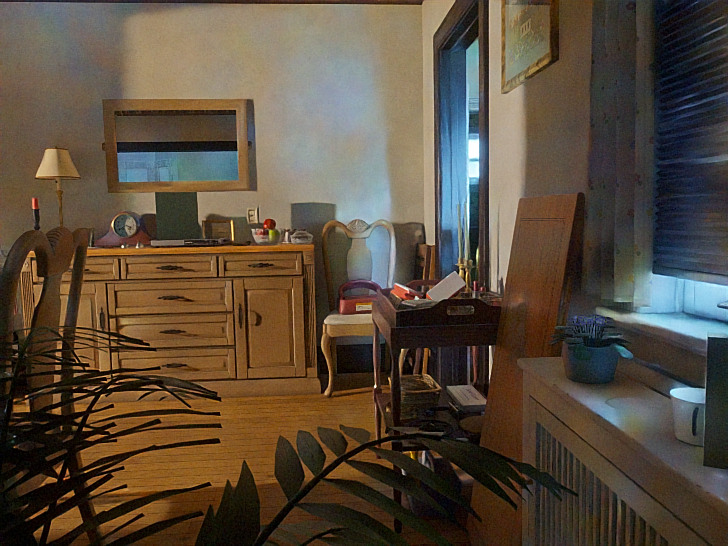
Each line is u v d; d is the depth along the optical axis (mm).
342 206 4235
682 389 964
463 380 3799
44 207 4082
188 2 4029
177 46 4052
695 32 1223
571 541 1247
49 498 206
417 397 2488
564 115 1848
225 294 3745
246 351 3785
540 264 1748
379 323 2415
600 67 1396
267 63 4107
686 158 1273
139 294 3704
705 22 1202
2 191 4052
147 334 3728
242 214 4188
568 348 1233
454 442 192
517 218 2001
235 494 196
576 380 1260
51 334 1723
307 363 3830
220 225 4088
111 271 3679
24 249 1459
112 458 220
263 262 3745
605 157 1360
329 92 4156
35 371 1643
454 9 3135
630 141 1298
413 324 2076
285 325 3789
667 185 1350
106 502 2407
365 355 4329
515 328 1883
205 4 4040
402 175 4248
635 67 1282
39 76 4002
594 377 1239
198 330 3750
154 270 3698
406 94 4198
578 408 1139
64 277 3656
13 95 4001
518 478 185
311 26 4106
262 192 4184
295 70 4125
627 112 1294
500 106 2476
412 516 150
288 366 3818
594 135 1414
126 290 3696
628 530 999
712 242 1191
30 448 1697
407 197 4265
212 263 3716
